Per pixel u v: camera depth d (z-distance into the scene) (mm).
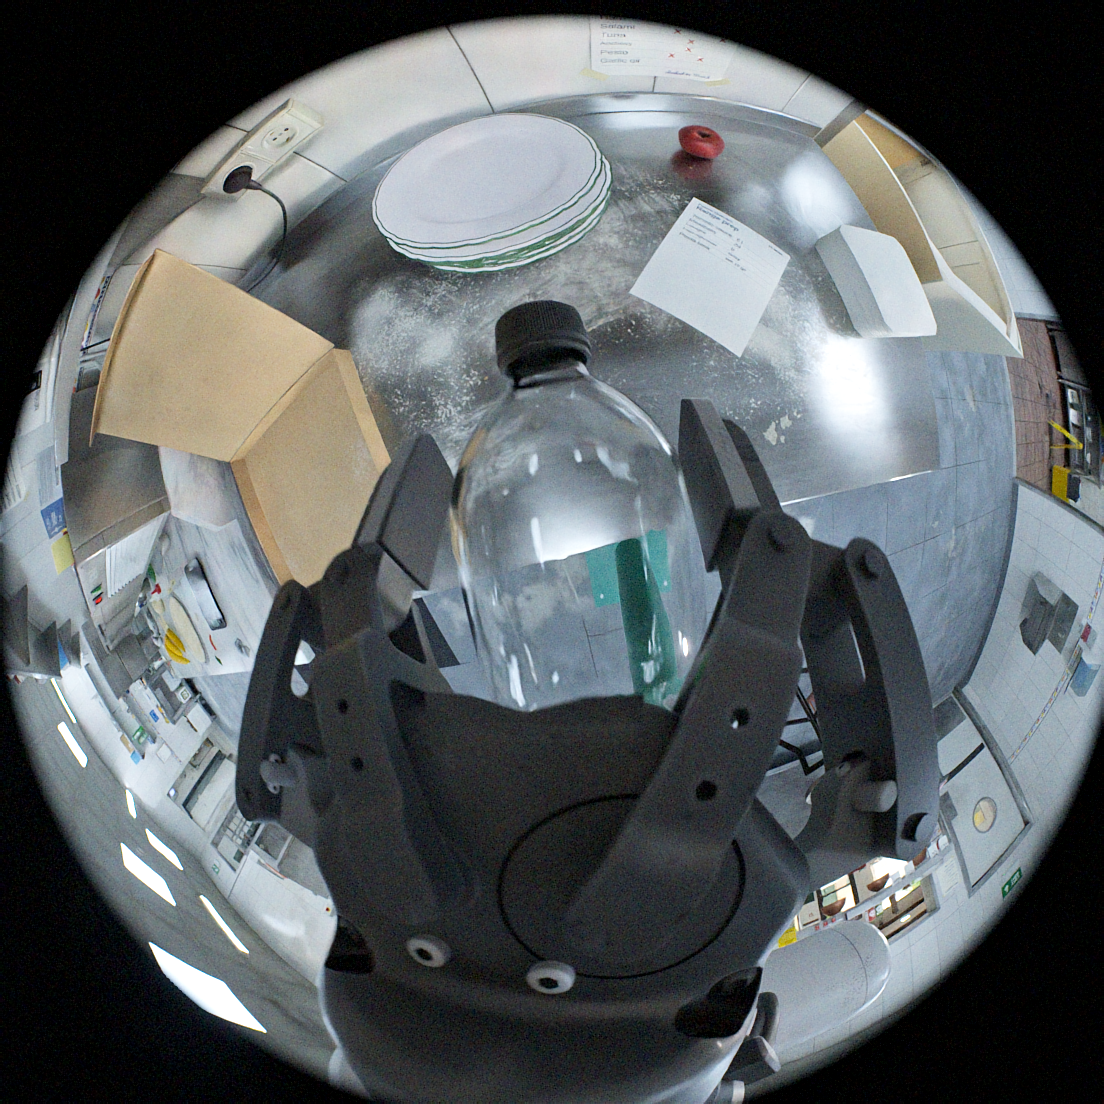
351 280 290
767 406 335
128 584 340
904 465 318
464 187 180
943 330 272
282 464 421
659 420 364
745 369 320
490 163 159
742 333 297
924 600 1267
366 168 153
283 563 497
